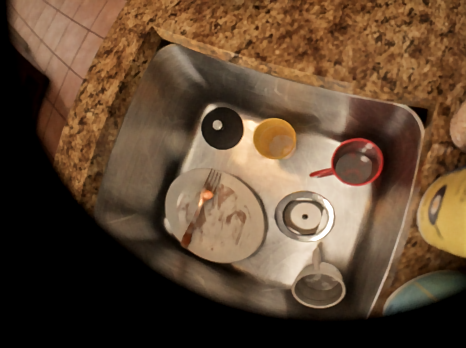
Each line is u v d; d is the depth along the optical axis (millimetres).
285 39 377
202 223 379
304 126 521
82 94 313
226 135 515
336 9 404
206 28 390
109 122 302
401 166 368
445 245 156
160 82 423
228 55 379
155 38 407
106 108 305
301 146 511
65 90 1193
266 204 435
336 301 242
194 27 391
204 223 380
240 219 393
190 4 418
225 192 425
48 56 1336
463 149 265
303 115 476
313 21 393
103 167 273
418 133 338
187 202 403
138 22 399
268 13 403
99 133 279
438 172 261
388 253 242
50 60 1317
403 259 198
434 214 185
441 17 389
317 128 513
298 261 357
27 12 1611
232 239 364
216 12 407
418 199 244
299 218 438
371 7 404
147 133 384
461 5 400
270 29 387
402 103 351
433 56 353
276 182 465
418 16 392
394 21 388
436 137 288
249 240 361
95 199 235
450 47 359
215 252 335
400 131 393
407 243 211
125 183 311
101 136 281
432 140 286
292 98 428
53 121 1040
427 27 380
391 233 272
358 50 364
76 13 1583
